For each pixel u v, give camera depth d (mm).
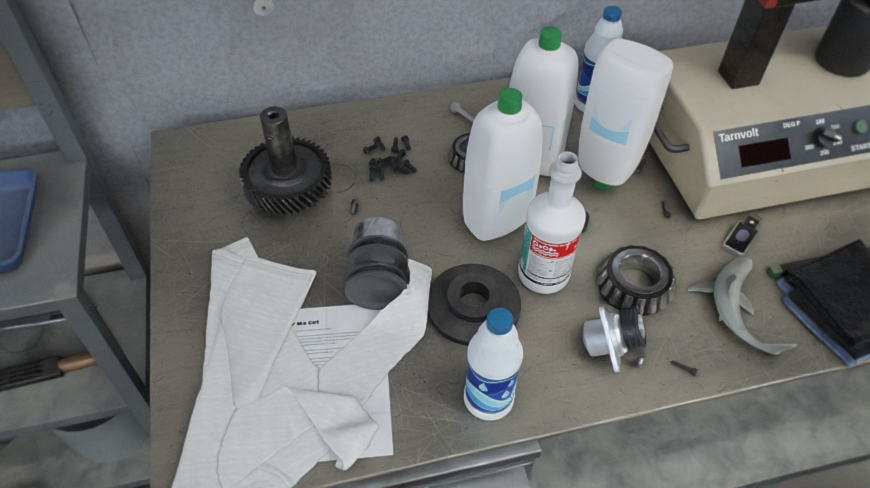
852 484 1820
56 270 1156
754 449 1688
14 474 1663
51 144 1343
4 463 1679
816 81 1190
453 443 959
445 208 1214
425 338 1058
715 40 1530
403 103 1378
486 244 1167
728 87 1180
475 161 1055
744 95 1168
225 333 1052
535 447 1025
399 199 1227
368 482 993
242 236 1175
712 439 1703
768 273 1131
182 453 935
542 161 1218
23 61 1137
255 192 1138
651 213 1210
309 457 943
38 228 1210
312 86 1385
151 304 1093
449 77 1439
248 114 1399
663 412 1744
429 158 1287
